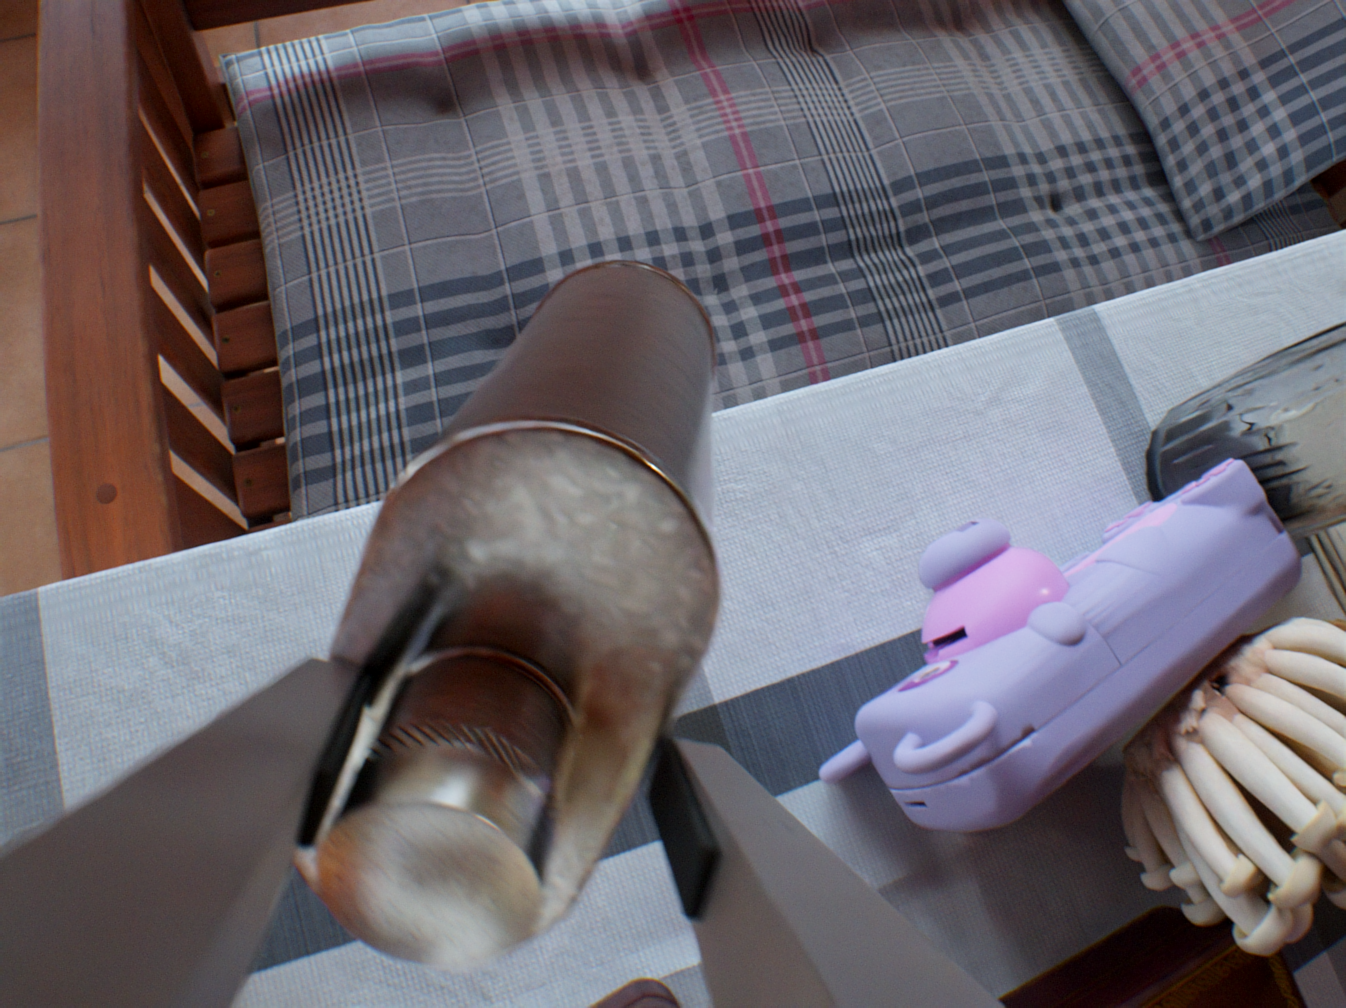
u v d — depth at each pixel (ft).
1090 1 3.125
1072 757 0.953
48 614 1.062
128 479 1.585
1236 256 3.061
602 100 2.761
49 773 0.990
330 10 4.573
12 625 1.047
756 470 1.333
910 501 1.360
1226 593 1.087
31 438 3.438
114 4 1.989
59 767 0.995
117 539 1.539
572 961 1.028
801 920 0.266
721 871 0.324
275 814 0.241
